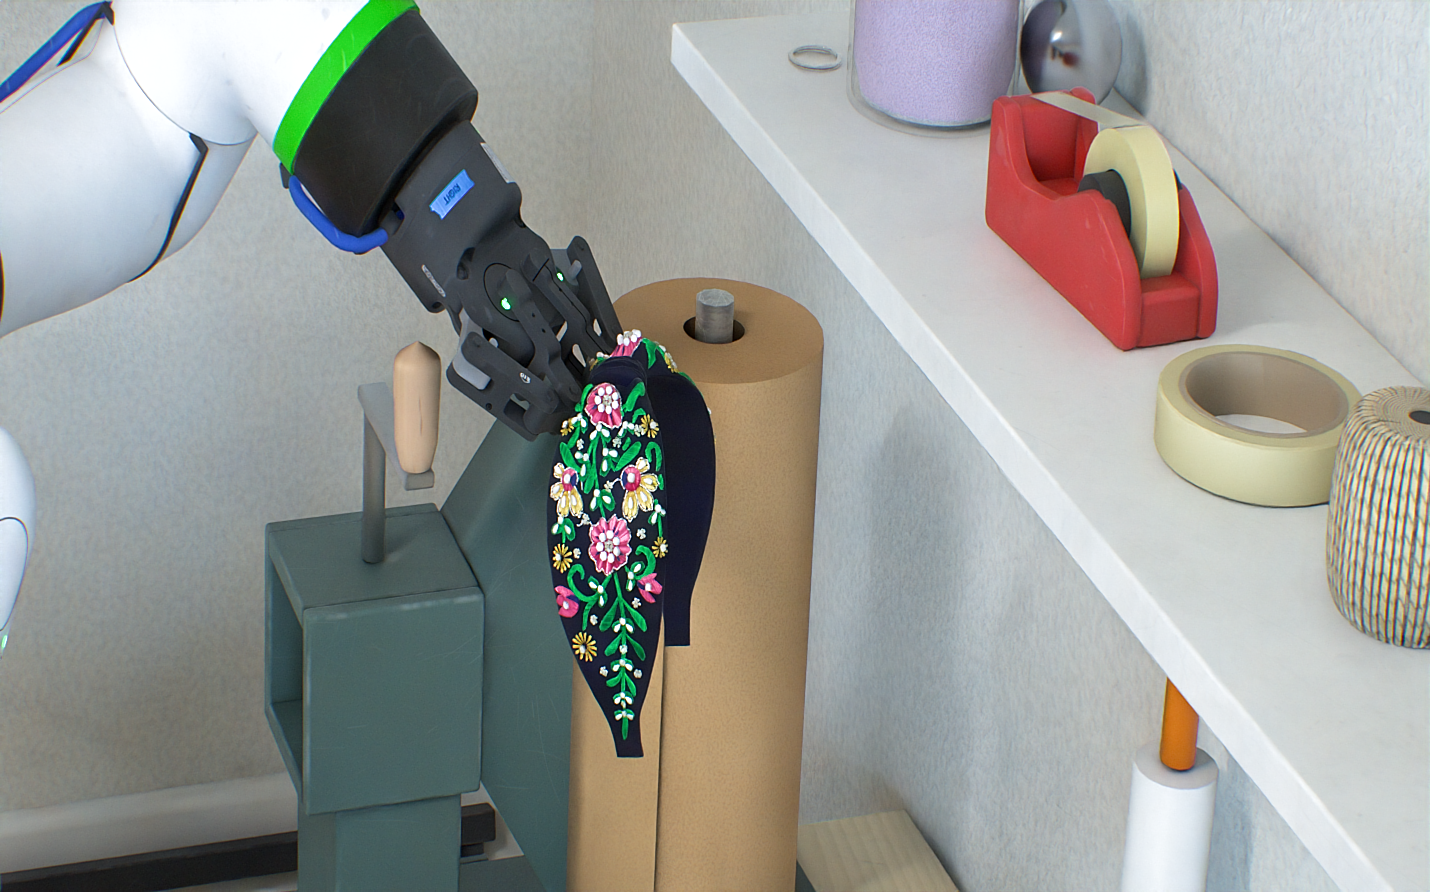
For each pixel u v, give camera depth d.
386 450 2.051
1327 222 1.855
